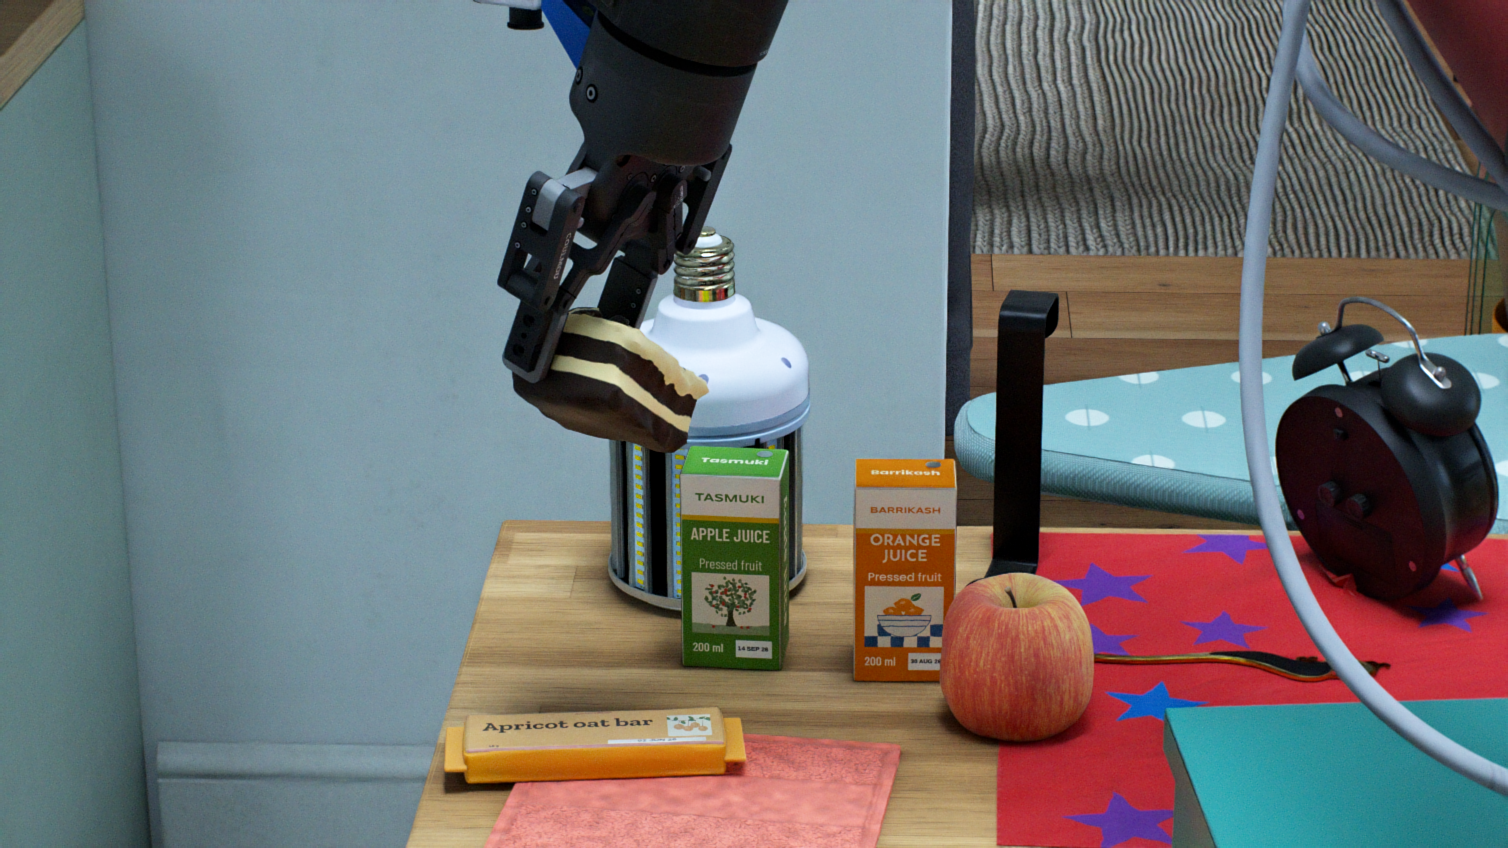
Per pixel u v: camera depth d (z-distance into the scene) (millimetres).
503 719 1599
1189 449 2050
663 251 1564
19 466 2853
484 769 1573
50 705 2967
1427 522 1704
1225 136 5663
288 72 3074
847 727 1638
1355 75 6013
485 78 3067
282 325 3165
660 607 1768
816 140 3073
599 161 1482
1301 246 5138
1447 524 1713
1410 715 1008
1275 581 1793
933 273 3115
